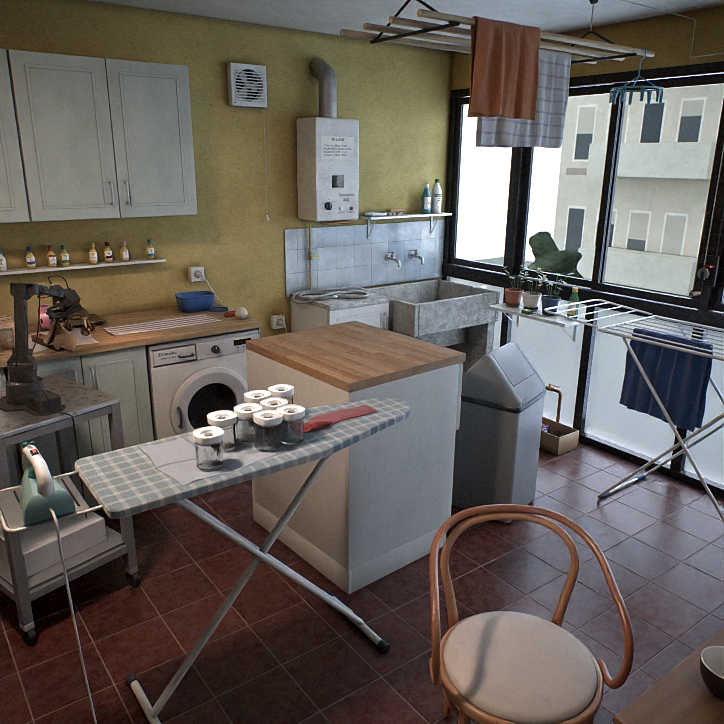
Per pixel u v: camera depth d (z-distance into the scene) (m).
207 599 2.691
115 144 3.124
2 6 2.993
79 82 2.970
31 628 2.417
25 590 2.371
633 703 1.231
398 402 2.403
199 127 3.662
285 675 2.300
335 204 4.055
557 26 3.693
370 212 4.500
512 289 4.413
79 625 2.536
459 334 4.727
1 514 1.646
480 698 1.640
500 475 3.204
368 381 2.513
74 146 3.022
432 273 4.972
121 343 3.073
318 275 4.364
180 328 3.329
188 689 2.236
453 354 2.830
